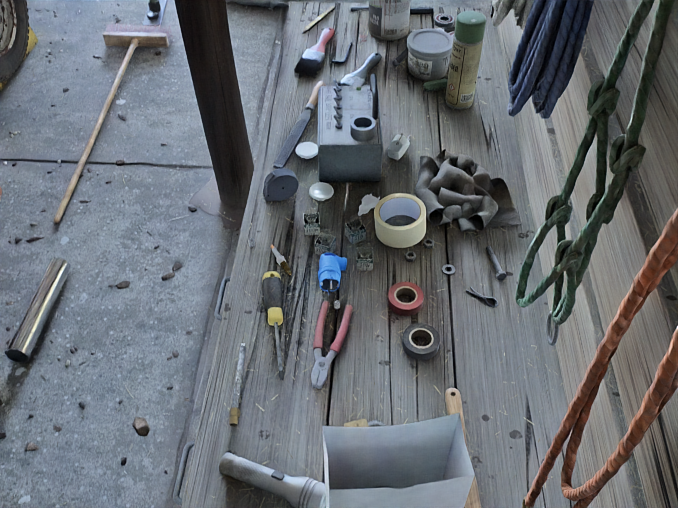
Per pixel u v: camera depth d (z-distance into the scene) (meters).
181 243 2.474
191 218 2.560
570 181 0.733
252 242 1.290
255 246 1.302
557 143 1.115
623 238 0.773
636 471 0.739
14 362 2.132
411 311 1.184
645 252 0.711
